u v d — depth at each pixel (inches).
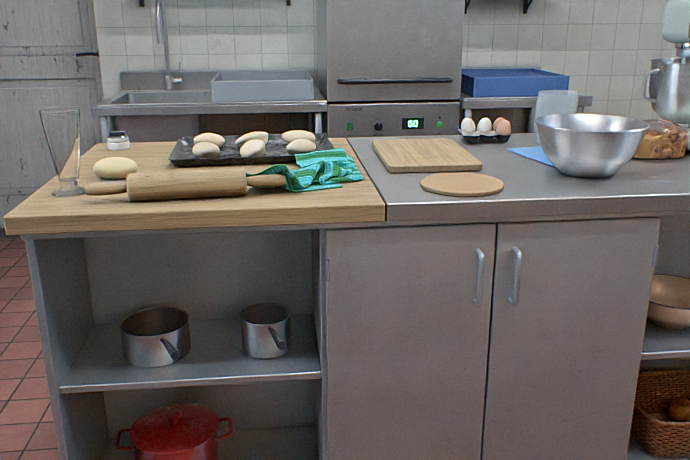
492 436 64.89
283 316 67.72
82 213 53.52
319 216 55.49
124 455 73.64
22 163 160.91
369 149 77.46
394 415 63.01
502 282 59.97
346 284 58.45
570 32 157.70
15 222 53.02
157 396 75.59
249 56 151.78
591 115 69.04
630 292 61.64
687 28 75.90
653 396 80.47
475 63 157.58
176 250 70.64
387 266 58.34
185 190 56.38
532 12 155.37
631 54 160.82
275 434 77.15
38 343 108.50
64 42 153.70
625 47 160.15
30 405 91.45
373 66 128.10
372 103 130.92
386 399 62.39
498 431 64.78
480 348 61.78
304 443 75.52
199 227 54.72
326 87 129.89
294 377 62.28
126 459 72.98
